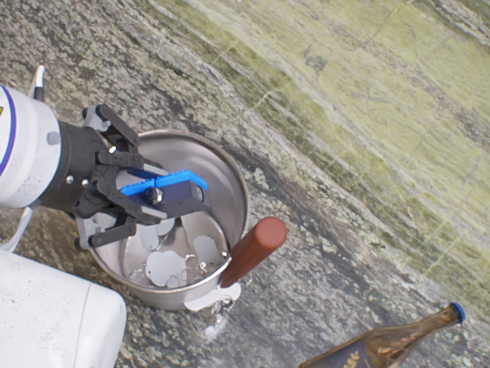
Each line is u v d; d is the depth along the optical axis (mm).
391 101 1507
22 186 852
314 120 1498
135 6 1562
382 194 1460
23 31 1550
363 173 1471
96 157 945
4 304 749
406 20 1550
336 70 1524
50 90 1517
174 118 1501
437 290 1414
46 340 739
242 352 1389
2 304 749
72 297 759
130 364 1385
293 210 1454
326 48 1536
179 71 1525
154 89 1516
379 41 1539
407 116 1499
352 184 1466
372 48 1535
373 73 1522
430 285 1417
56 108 1508
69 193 903
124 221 980
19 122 833
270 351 1389
